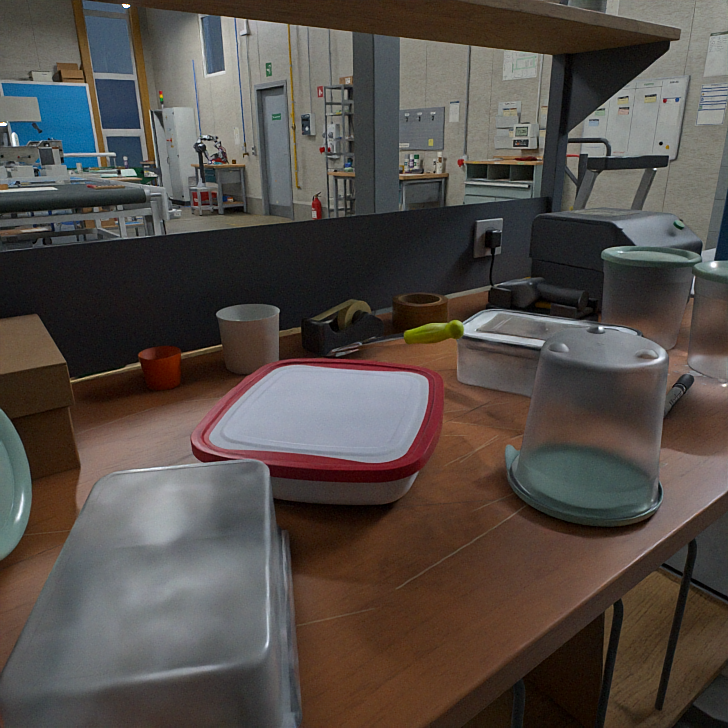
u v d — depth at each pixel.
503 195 5.767
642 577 0.513
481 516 0.558
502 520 0.552
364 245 1.173
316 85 8.547
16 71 11.760
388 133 2.431
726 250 1.346
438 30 1.056
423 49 6.776
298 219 9.756
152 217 5.552
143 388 0.863
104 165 13.052
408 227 1.230
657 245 1.125
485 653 0.409
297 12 0.895
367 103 2.377
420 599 0.458
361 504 0.563
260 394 0.686
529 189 5.514
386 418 0.623
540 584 0.472
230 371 0.923
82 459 0.670
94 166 12.507
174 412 0.784
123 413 0.783
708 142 4.646
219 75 10.824
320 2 0.833
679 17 4.612
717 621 1.291
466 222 1.329
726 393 0.819
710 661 1.192
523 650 0.413
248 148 10.567
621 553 0.506
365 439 0.580
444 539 0.527
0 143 11.920
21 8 11.538
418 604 0.453
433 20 0.968
